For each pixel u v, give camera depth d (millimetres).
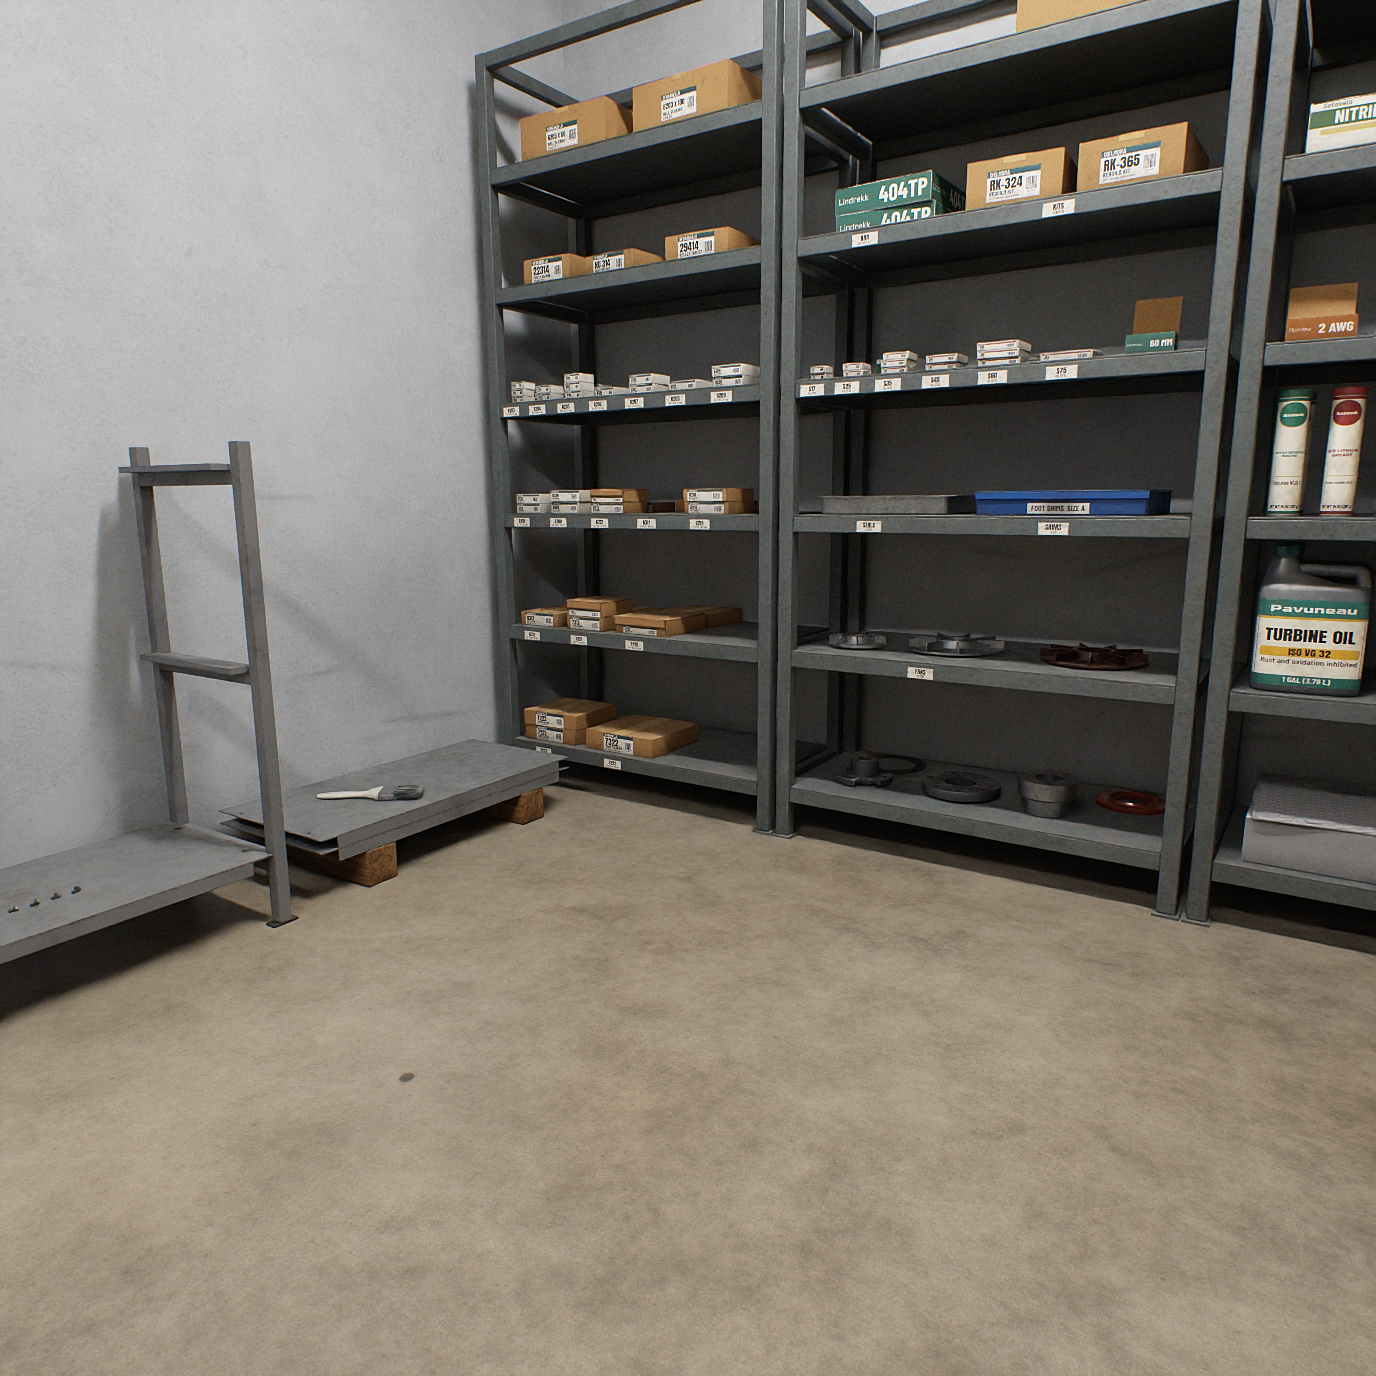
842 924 2067
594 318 3177
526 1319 1083
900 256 2473
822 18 2467
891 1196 1268
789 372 2369
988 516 2164
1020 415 2536
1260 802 2081
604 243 3161
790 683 2510
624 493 2749
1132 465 2409
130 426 2146
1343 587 1856
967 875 2326
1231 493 1896
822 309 2788
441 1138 1389
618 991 1795
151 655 2131
